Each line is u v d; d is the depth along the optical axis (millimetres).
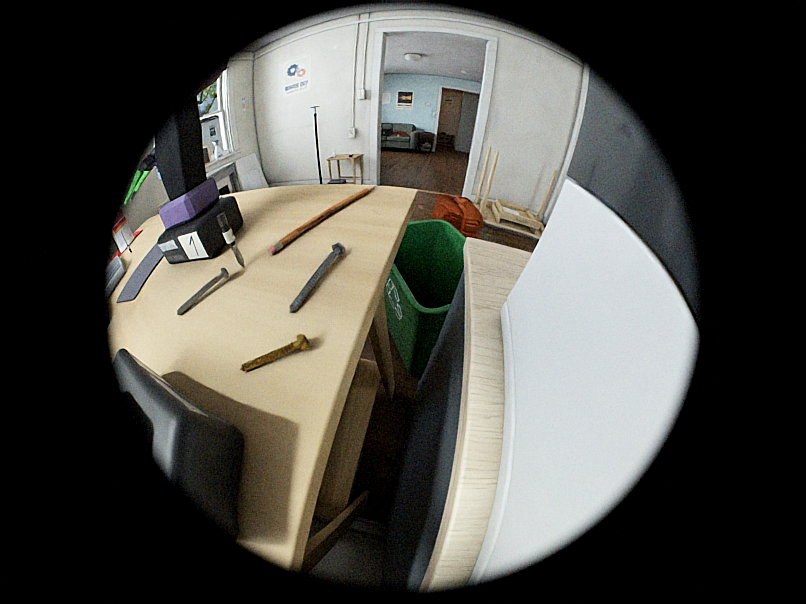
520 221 1670
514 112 1279
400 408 745
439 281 884
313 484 57
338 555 174
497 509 62
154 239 193
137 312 86
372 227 180
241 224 179
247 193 271
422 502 151
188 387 67
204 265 138
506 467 79
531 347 102
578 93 760
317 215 180
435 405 267
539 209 1928
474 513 69
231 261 142
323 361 95
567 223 80
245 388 78
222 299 114
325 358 96
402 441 654
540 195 1894
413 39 1197
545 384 79
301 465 60
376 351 425
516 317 132
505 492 66
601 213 53
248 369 84
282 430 69
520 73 889
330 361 95
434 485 141
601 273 55
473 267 214
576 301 70
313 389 85
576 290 71
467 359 153
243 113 1293
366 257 150
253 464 54
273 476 53
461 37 730
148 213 698
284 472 56
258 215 202
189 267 136
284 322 108
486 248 242
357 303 121
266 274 133
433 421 248
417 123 4264
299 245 158
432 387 340
